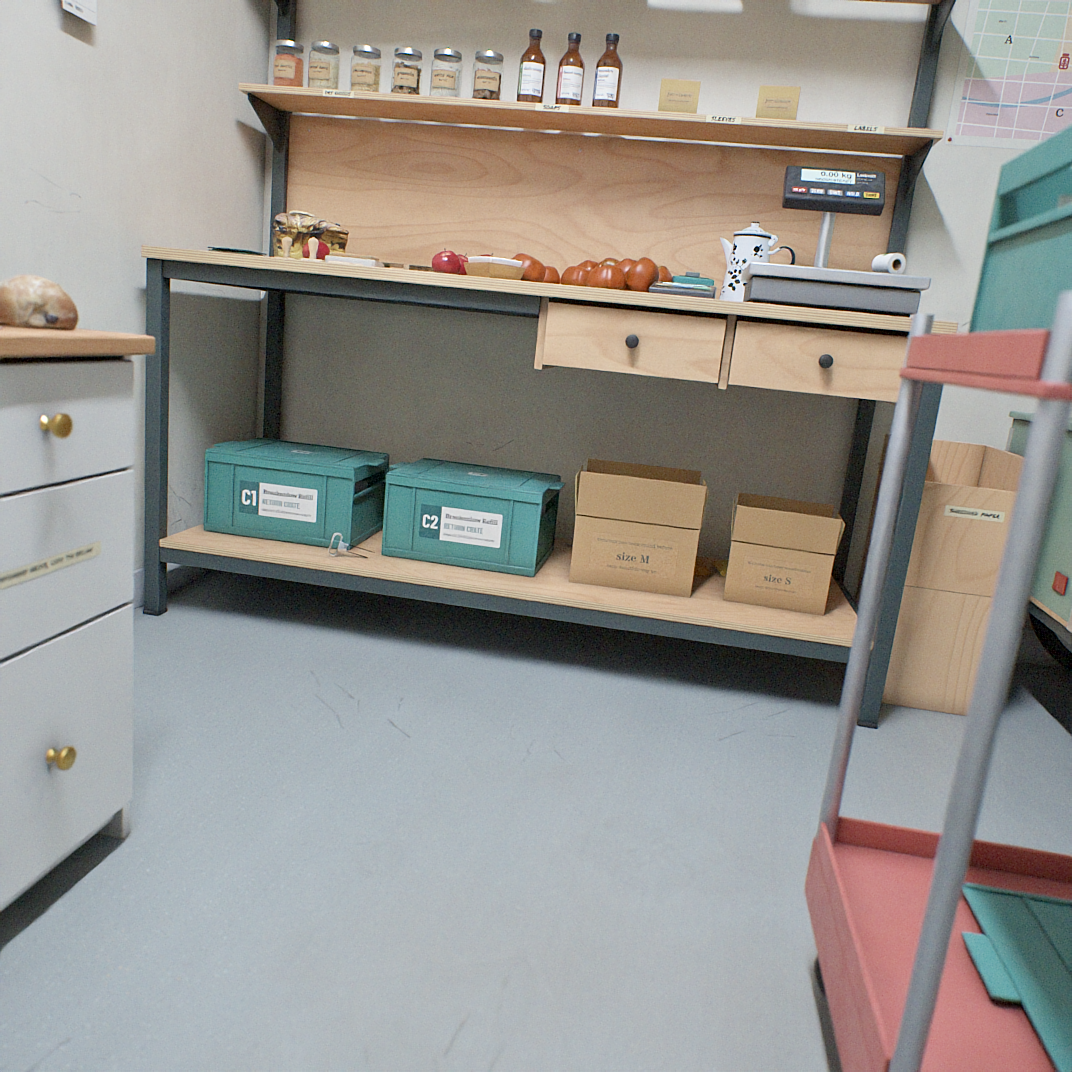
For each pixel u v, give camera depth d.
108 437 1.160
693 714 2.023
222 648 2.125
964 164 2.410
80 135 1.910
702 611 2.113
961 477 2.457
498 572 2.269
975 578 2.109
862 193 2.165
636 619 2.093
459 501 2.253
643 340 1.963
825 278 1.950
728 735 1.932
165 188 2.234
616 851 1.452
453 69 2.359
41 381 1.025
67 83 1.852
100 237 2.017
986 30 2.340
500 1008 1.092
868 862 1.121
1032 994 0.889
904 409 1.028
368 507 2.453
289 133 2.650
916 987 0.723
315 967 1.128
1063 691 2.424
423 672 2.105
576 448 2.733
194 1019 1.028
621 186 2.528
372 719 1.834
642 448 2.700
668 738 1.887
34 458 1.030
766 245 2.328
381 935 1.199
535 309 1.990
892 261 1.949
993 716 0.667
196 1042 0.997
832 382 1.916
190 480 2.533
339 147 2.634
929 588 2.131
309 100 2.447
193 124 2.317
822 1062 1.059
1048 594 2.019
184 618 2.296
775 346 1.920
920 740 2.008
